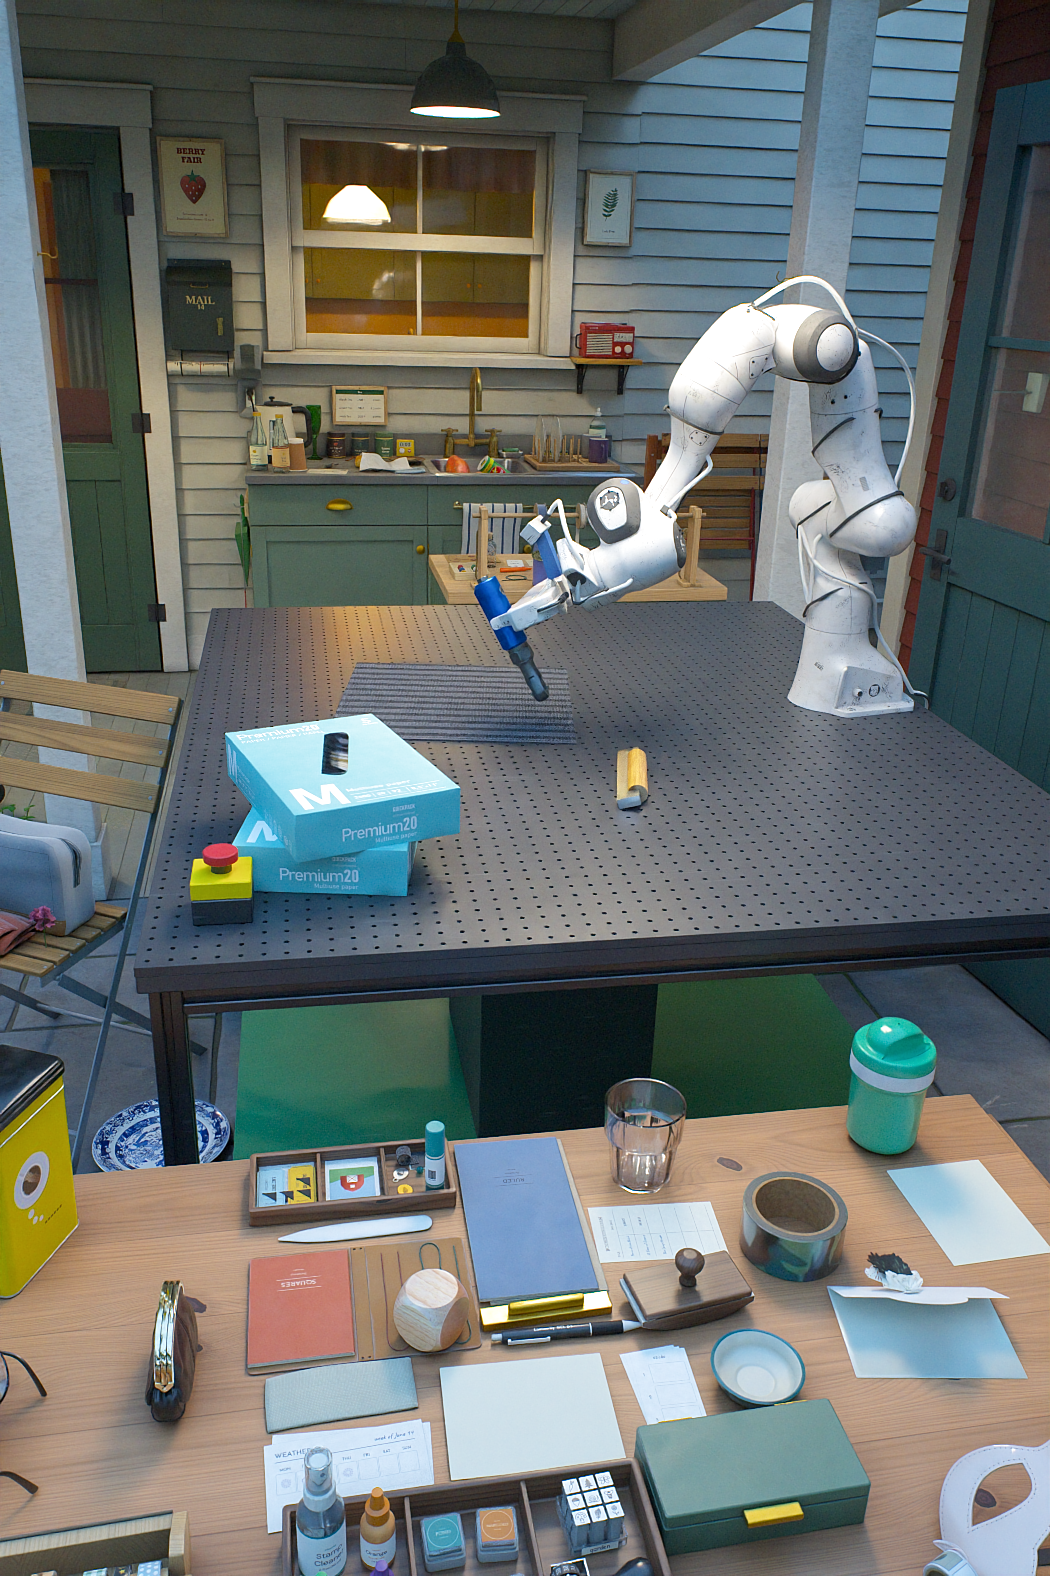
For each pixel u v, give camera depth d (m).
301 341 5.014
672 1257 1.210
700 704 2.249
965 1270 1.206
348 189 7.528
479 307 8.227
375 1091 2.275
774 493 3.351
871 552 2.095
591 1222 1.251
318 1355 1.081
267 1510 0.951
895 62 4.926
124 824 3.865
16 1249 1.130
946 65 4.964
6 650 5.141
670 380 5.239
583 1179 1.311
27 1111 1.116
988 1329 1.138
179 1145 1.474
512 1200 1.267
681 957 1.473
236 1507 0.954
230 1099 2.615
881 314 5.290
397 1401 1.044
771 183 5.020
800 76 4.887
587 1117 2.163
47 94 4.438
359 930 1.447
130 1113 2.523
